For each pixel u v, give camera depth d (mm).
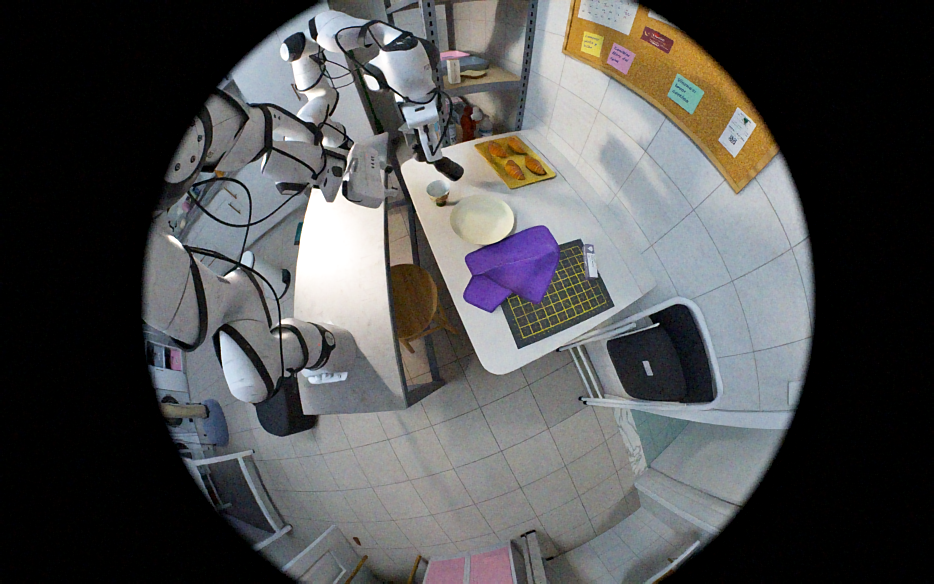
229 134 94
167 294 58
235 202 910
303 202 1409
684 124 228
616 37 187
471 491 988
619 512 857
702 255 358
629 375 717
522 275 553
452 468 1036
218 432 807
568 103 517
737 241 240
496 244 590
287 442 1016
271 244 1494
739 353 282
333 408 516
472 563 676
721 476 373
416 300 851
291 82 540
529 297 544
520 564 660
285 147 236
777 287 149
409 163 696
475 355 1227
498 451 1066
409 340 1057
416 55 213
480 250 585
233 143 111
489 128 884
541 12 261
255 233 1292
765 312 192
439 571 620
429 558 784
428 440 1087
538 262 559
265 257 1456
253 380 203
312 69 288
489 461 1049
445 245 592
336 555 567
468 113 750
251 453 890
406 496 966
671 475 713
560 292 549
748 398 235
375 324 588
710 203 279
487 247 587
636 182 474
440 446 1077
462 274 568
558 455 1045
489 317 536
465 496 977
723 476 360
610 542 672
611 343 786
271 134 179
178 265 74
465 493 983
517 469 1029
